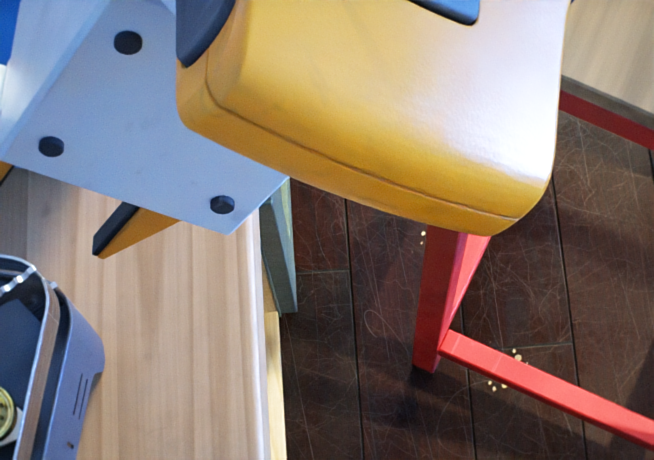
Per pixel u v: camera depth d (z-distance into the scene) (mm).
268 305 1305
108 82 266
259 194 302
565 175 1498
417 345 1316
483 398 1410
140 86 268
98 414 508
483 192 203
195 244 531
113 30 253
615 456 1380
